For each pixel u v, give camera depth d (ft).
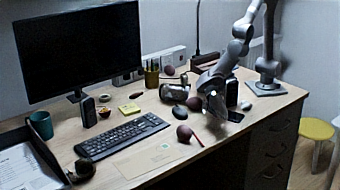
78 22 4.286
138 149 4.073
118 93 5.430
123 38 4.806
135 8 4.756
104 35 4.594
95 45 4.560
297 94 5.260
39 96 4.293
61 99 5.334
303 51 8.193
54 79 4.347
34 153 3.653
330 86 7.889
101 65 4.730
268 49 5.032
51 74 4.297
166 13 6.070
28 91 4.178
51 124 4.268
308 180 7.005
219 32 7.135
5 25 4.399
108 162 3.858
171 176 6.732
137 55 5.067
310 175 7.144
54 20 4.074
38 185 3.189
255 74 5.984
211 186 5.757
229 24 7.249
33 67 4.110
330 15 7.358
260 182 5.400
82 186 3.501
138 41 4.989
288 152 5.691
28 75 4.103
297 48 8.302
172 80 5.828
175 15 6.218
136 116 4.772
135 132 4.304
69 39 4.289
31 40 3.977
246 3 7.369
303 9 7.843
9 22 4.419
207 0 6.596
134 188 3.486
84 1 5.007
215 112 4.207
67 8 4.877
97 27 4.484
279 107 4.905
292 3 8.024
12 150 3.705
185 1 6.252
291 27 8.254
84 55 4.506
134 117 4.749
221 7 6.913
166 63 6.073
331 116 8.098
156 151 4.018
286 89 5.426
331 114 8.083
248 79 5.800
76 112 4.909
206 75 4.658
